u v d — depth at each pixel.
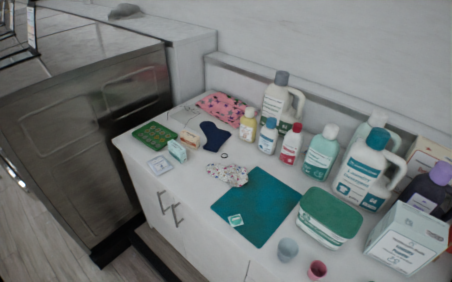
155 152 1.020
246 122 1.024
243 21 1.260
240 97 1.376
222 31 1.389
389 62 0.892
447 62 0.745
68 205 1.151
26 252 1.531
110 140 1.201
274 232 0.741
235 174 0.892
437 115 0.852
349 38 0.954
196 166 0.961
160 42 1.183
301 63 1.160
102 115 1.103
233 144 1.078
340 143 1.086
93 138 1.116
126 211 1.534
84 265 1.521
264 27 1.196
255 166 0.971
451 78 0.758
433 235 0.515
